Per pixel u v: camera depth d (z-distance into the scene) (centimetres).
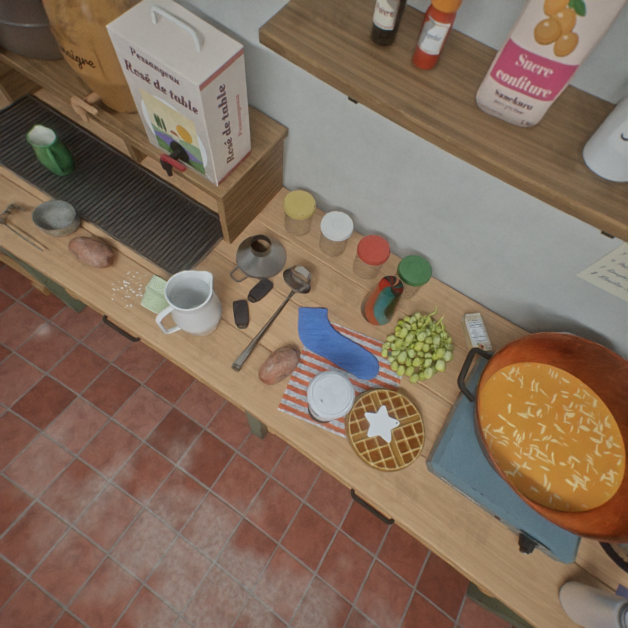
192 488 166.0
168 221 111.8
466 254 103.5
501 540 91.1
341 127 94.9
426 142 85.5
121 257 107.8
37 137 108.1
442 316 110.8
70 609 149.4
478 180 85.6
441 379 103.7
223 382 97.7
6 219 108.6
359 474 92.9
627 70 60.9
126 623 149.3
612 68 61.5
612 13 48.0
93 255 101.3
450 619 159.2
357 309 109.0
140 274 106.5
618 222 55.5
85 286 103.7
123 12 81.4
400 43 65.2
